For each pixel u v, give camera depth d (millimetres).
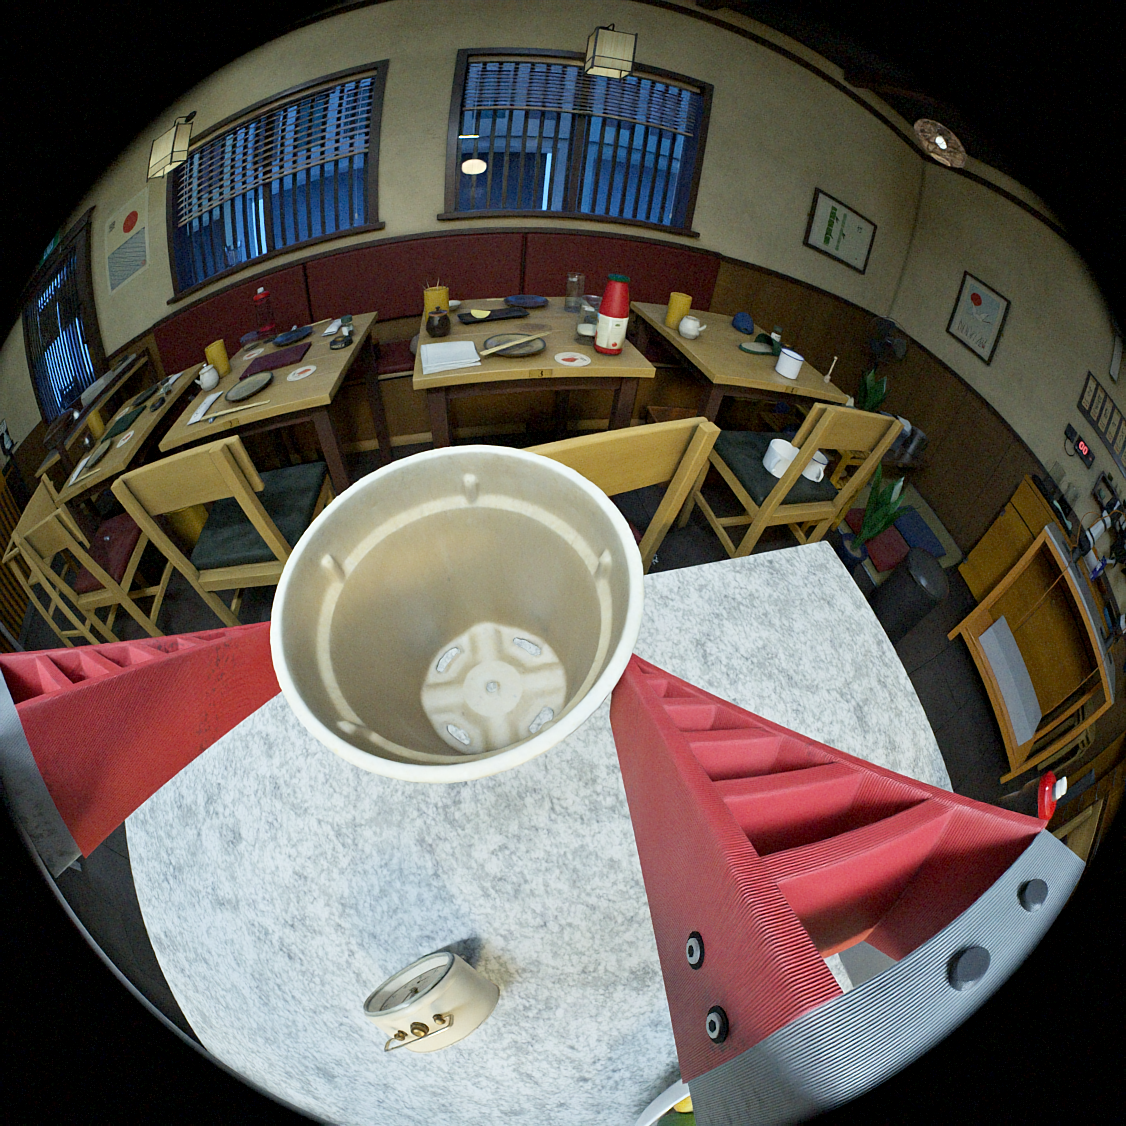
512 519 133
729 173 1212
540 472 117
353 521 115
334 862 275
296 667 83
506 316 1103
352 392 1501
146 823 214
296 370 890
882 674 449
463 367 881
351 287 1398
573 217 1371
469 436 1868
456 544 142
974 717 1075
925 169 709
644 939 258
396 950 228
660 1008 202
